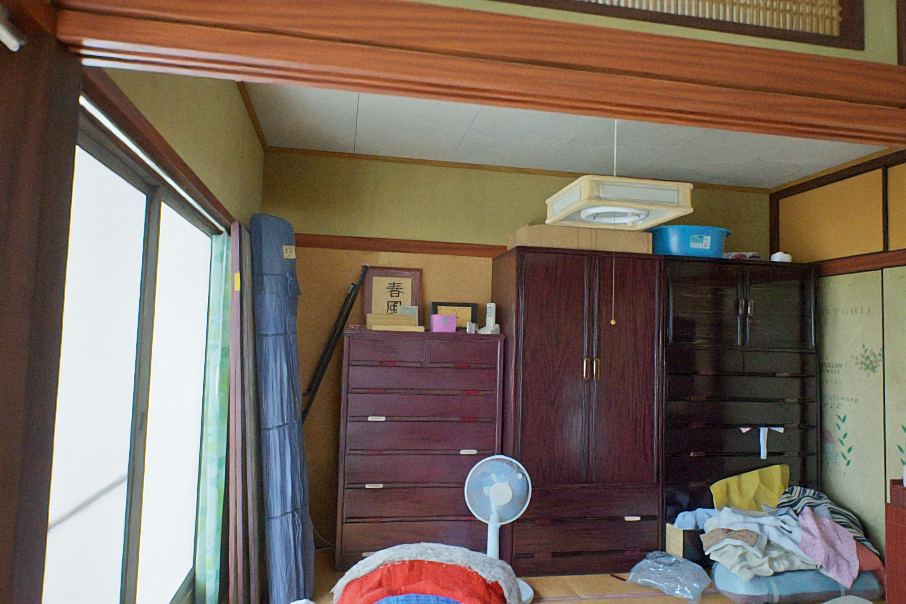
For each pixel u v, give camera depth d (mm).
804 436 3690
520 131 3368
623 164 3917
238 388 2704
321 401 3753
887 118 1336
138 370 1979
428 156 3880
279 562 2790
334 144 3694
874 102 1339
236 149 2838
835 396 3820
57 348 1092
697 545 3323
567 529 3386
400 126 3349
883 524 3449
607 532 3427
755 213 4384
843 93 1307
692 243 3688
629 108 1277
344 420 3346
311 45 1115
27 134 1014
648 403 3518
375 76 1157
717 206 4332
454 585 1693
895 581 2412
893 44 1375
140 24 1062
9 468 980
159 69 1156
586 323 3469
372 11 1129
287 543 2823
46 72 1025
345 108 3108
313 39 1136
